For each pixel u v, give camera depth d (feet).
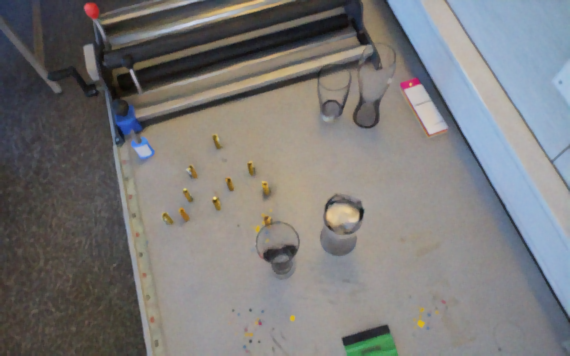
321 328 3.050
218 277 3.235
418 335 3.000
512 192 2.897
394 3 3.752
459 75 3.099
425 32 3.385
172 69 3.916
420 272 3.179
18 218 6.736
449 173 3.497
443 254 3.226
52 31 8.338
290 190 3.501
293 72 3.807
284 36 4.000
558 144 2.625
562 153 2.657
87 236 6.558
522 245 3.226
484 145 3.054
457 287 3.122
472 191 3.423
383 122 3.725
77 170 7.041
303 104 3.841
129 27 4.321
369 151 3.615
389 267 3.205
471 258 3.204
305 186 3.510
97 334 5.955
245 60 4.078
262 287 3.188
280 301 3.140
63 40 8.229
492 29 2.901
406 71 3.937
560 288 2.705
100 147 7.202
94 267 6.351
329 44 4.110
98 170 7.022
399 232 3.313
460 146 3.594
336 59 3.842
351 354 2.953
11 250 6.522
